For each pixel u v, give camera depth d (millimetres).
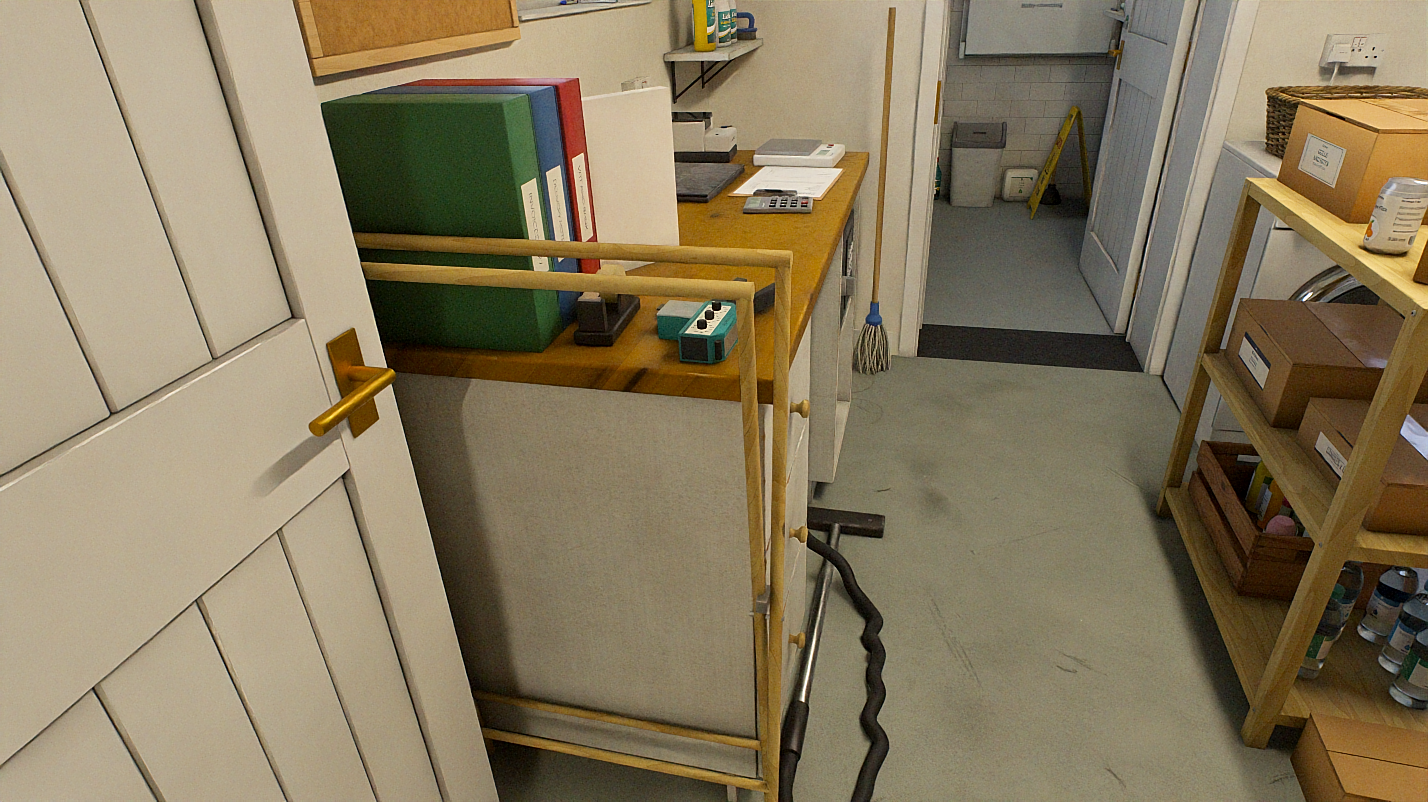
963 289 3800
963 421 2716
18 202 557
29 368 571
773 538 1123
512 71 1542
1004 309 3567
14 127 549
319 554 874
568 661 1429
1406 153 1420
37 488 572
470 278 952
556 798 1525
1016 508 2278
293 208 781
